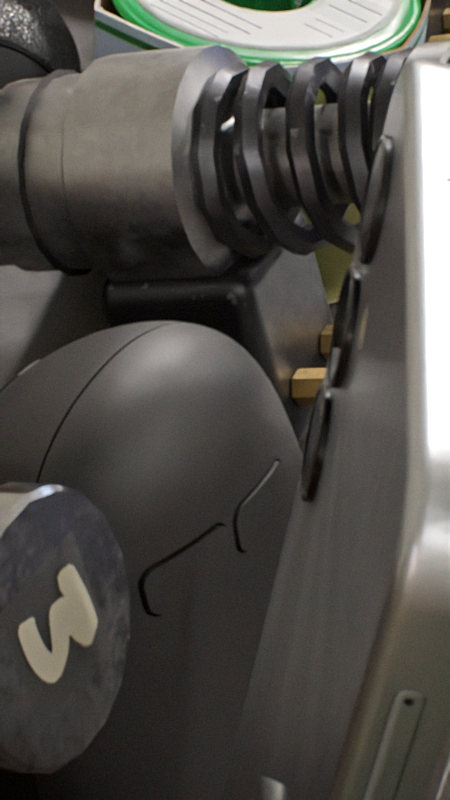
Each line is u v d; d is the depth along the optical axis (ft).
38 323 1.528
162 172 1.273
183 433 1.078
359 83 1.245
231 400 1.107
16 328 1.521
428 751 0.578
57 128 1.319
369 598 0.584
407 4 1.519
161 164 1.273
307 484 0.773
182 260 1.306
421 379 0.577
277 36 1.465
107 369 1.088
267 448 1.130
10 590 0.888
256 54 1.444
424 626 0.551
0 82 1.662
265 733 0.809
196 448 1.081
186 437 1.078
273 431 1.140
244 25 1.474
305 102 1.253
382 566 0.569
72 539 0.927
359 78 1.248
